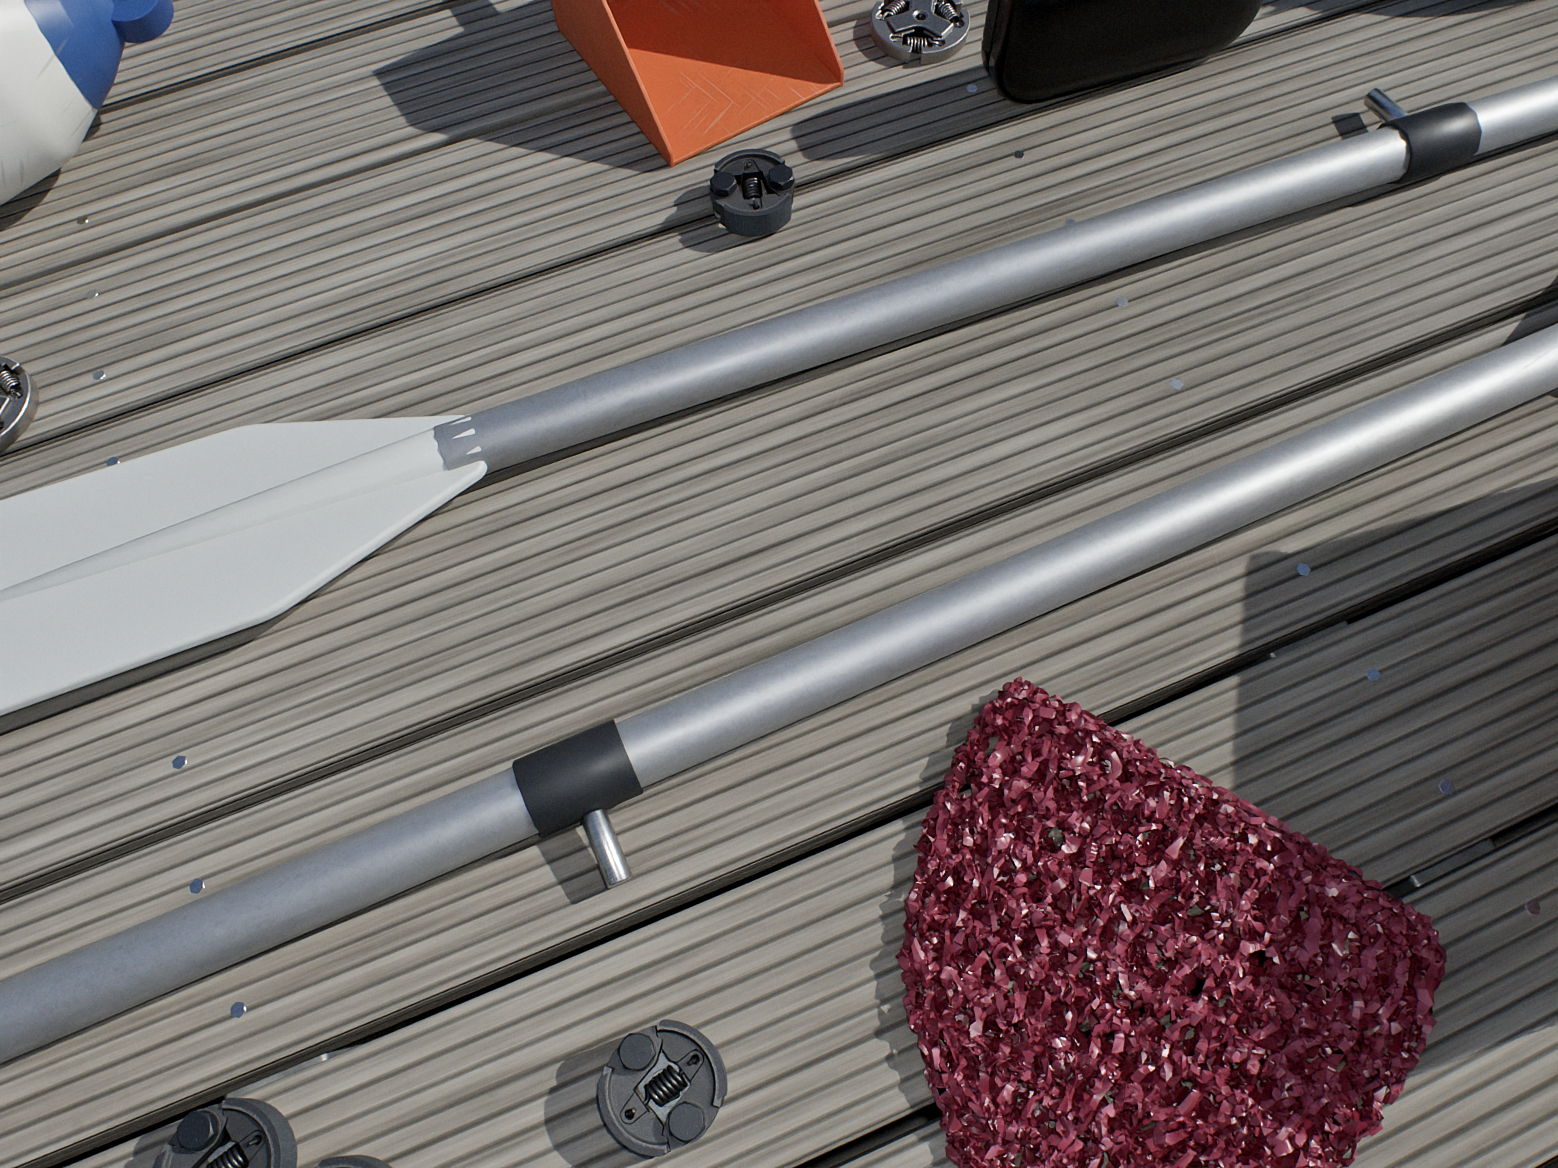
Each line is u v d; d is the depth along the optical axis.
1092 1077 0.485
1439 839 0.528
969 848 0.519
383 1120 0.485
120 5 0.662
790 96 0.726
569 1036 0.499
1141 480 0.610
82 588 0.569
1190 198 0.646
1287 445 0.582
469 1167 0.477
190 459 0.610
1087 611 0.579
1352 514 0.600
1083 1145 0.467
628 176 0.705
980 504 0.605
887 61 0.743
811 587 0.604
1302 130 0.714
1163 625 0.575
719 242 0.682
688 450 0.622
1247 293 0.660
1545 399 0.628
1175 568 0.588
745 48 0.745
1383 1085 0.473
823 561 0.592
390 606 0.586
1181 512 0.563
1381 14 0.757
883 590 0.586
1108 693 0.561
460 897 0.524
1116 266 0.651
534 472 0.617
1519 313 0.674
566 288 0.669
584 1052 0.496
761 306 0.661
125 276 0.679
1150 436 0.621
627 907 0.521
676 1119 0.461
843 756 0.549
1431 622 0.573
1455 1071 0.485
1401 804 0.535
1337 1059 0.476
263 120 0.732
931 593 0.551
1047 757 0.534
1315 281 0.663
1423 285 0.661
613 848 0.514
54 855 0.534
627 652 0.582
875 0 0.769
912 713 0.558
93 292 0.674
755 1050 0.495
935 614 0.542
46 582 0.570
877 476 0.613
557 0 0.730
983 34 0.693
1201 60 0.753
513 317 0.661
